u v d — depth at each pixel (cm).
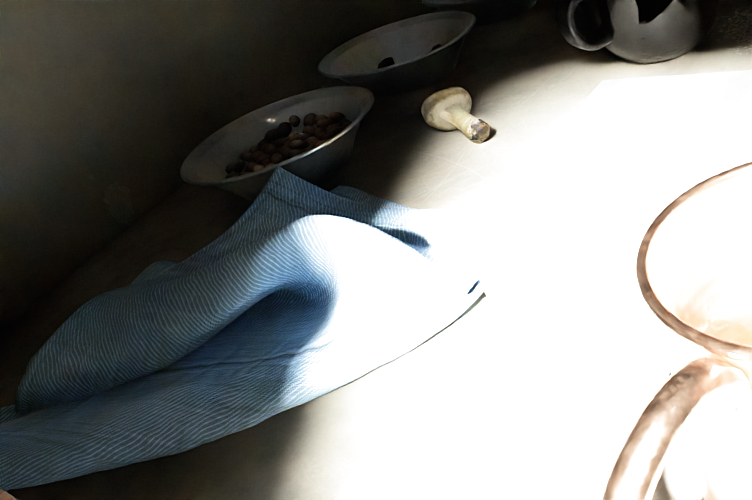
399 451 27.9
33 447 28.6
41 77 46.3
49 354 32.7
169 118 56.2
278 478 28.0
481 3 70.6
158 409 29.9
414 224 41.5
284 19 66.1
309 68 69.0
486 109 55.1
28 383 31.9
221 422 29.6
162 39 55.1
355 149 54.2
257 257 33.0
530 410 28.1
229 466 29.1
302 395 30.0
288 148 52.2
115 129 51.9
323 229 33.4
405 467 27.1
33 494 30.0
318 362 30.4
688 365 15.1
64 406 33.6
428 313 31.8
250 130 55.4
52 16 46.7
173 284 34.0
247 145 54.9
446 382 30.5
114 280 45.7
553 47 63.6
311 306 36.6
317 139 52.7
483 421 28.2
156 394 30.7
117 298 35.0
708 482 20.3
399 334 31.3
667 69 53.7
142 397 30.9
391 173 49.2
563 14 50.8
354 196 46.7
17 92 44.9
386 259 32.4
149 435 29.1
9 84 44.4
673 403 14.2
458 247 36.9
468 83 60.8
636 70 54.9
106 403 32.6
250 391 30.2
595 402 27.7
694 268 21.7
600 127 37.1
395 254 32.9
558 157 35.3
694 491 23.6
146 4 53.5
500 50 66.2
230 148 54.0
